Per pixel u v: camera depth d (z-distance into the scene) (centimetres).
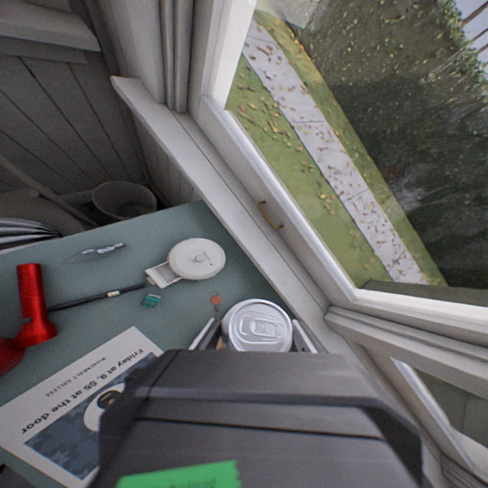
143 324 31.1
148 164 77.2
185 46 25.1
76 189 77.4
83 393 25.9
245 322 13.0
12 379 23.2
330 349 41.2
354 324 36.0
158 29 23.5
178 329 33.5
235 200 37.7
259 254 37.5
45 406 24.0
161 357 7.5
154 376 6.3
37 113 43.2
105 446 5.7
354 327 35.2
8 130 44.0
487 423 67.6
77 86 41.4
